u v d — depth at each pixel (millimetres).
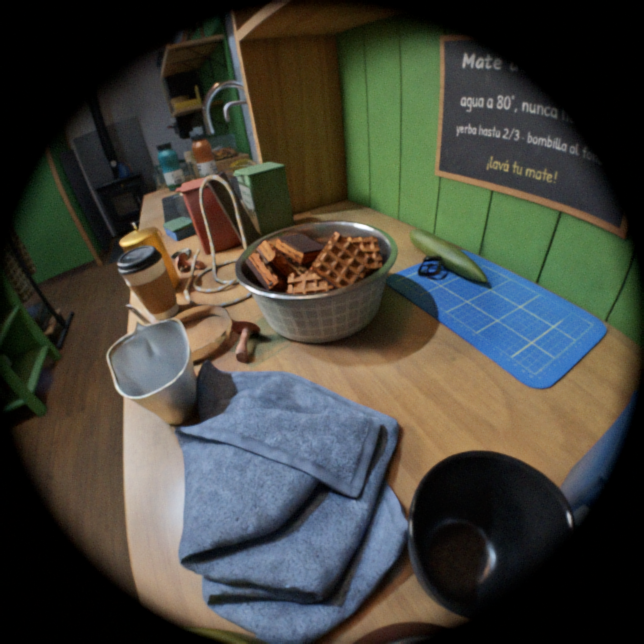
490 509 174
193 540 164
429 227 559
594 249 306
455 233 507
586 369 277
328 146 686
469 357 314
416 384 296
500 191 389
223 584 160
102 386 1608
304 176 702
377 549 176
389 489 215
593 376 268
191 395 280
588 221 295
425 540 183
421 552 177
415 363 318
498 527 172
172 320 304
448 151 438
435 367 310
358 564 174
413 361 320
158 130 3401
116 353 283
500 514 168
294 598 162
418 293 413
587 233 307
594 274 318
